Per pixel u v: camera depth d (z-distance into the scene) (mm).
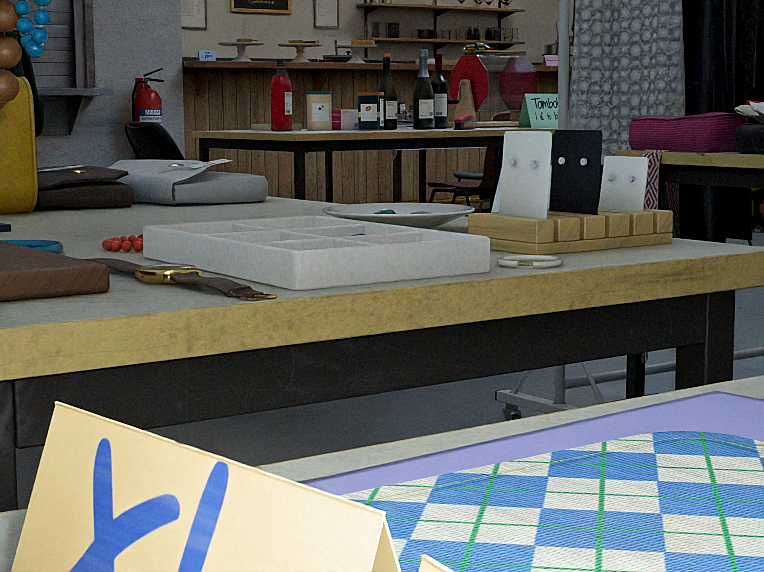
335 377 766
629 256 905
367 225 925
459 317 785
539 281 818
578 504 333
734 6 3141
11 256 784
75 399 677
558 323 861
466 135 5178
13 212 1295
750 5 3215
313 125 5197
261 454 3283
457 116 5793
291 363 749
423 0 11973
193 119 8100
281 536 180
